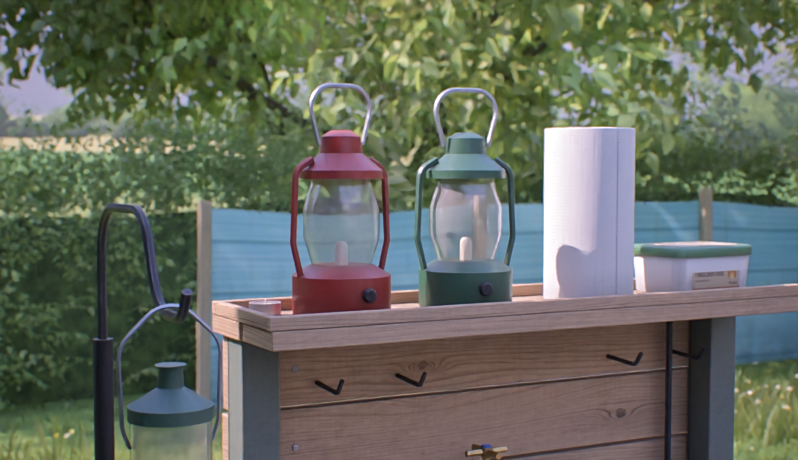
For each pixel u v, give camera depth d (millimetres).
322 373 1523
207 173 10556
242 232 9361
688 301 1584
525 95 10919
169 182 10487
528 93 10905
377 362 1559
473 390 1634
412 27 9745
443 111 11527
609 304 1522
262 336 1334
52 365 9622
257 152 10761
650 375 1776
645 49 9685
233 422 1447
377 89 12501
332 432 1535
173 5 13035
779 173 13306
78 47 13141
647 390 1775
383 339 1373
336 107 9213
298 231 9550
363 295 1391
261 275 9430
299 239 9560
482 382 1637
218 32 14390
